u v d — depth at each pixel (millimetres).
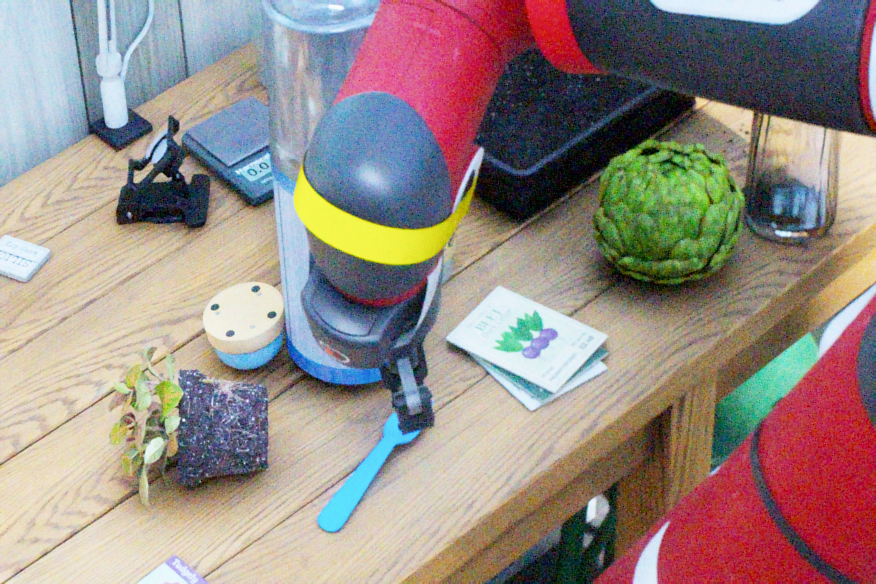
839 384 799
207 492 1501
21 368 1666
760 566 868
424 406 1232
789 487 837
